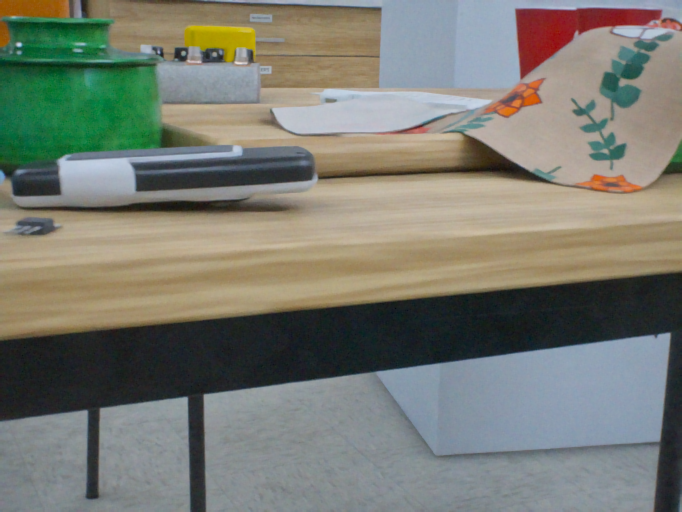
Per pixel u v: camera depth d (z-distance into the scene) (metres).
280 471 1.921
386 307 0.415
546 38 1.198
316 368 0.406
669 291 0.480
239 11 3.008
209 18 2.973
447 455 2.015
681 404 1.488
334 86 3.186
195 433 1.327
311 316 0.401
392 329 0.418
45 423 2.116
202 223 0.379
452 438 2.006
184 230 0.365
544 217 0.411
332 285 0.361
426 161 0.519
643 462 2.009
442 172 0.531
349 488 1.859
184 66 0.913
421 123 0.628
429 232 0.376
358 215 0.404
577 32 1.170
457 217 0.405
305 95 1.078
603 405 2.063
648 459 2.024
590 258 0.409
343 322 0.407
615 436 2.084
